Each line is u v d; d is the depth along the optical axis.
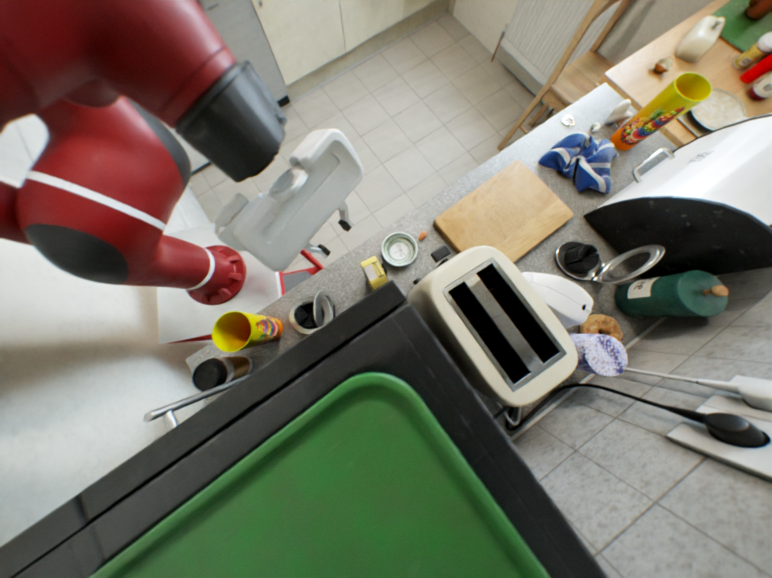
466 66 1.709
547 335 0.284
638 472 0.271
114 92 0.135
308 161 0.215
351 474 0.170
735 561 0.183
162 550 0.164
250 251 0.228
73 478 0.374
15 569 0.170
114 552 0.168
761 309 0.354
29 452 0.352
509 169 0.515
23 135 0.690
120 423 0.471
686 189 0.375
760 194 0.331
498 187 0.508
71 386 0.439
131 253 0.326
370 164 1.581
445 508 0.165
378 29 1.574
